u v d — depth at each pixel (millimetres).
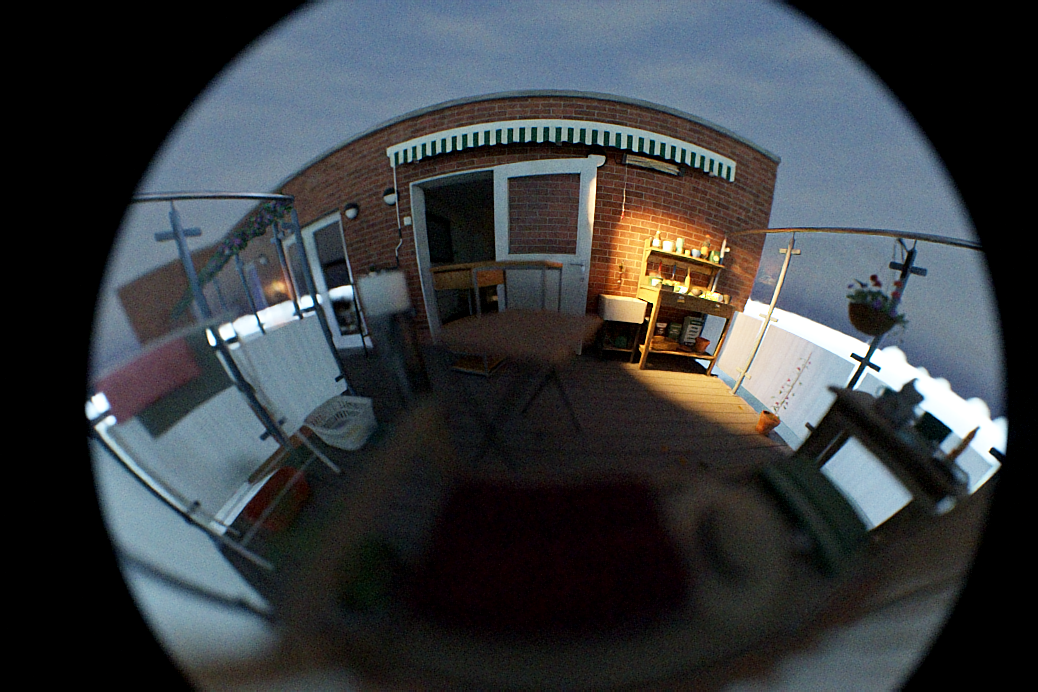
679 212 1562
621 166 1365
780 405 1101
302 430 3834
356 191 1361
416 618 194
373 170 1258
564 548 320
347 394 1538
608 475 531
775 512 376
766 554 226
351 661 102
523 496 395
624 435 1262
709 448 1150
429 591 215
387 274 730
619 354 2447
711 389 1819
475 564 276
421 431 361
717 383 1942
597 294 2177
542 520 359
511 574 265
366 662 114
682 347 2147
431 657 191
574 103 997
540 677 187
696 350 2067
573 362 2177
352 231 1637
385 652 162
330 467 885
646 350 1974
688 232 1670
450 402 1501
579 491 412
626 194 1532
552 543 328
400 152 1071
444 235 3487
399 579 420
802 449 618
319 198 1287
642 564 252
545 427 1310
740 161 1067
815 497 313
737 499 334
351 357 2320
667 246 1677
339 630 319
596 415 1428
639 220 1674
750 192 1243
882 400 296
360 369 1985
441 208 3024
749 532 265
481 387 1696
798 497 338
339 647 106
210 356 314
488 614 205
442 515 350
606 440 1224
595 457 1111
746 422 1371
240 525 416
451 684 293
